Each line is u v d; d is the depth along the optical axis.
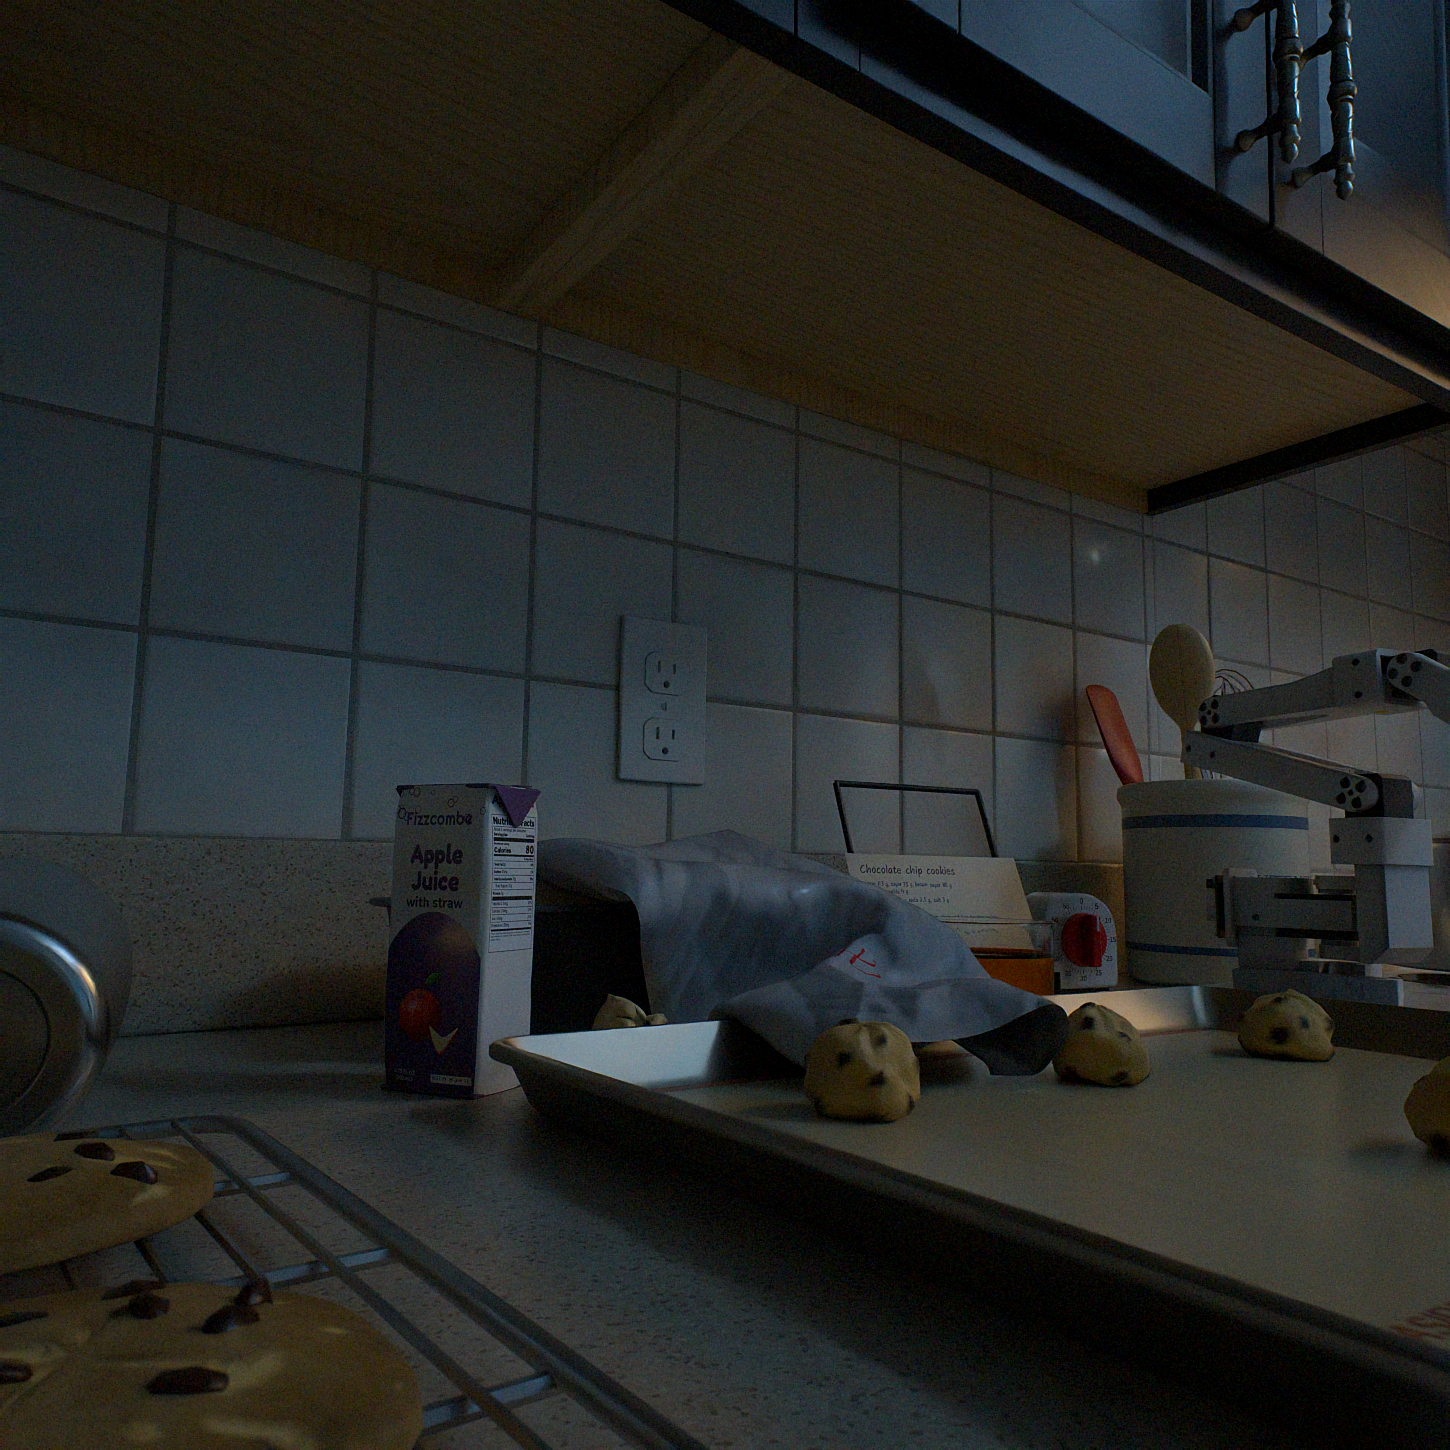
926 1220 0.231
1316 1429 0.172
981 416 0.957
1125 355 0.845
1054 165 0.602
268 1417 0.129
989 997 0.448
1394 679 0.671
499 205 0.668
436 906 0.435
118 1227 0.209
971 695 0.969
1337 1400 0.167
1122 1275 0.186
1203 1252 0.249
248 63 0.559
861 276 0.738
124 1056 0.511
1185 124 0.641
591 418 0.776
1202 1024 0.641
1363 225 0.754
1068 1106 0.402
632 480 0.790
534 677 0.734
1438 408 0.919
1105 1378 0.197
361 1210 0.233
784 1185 0.271
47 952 0.308
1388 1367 0.153
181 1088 0.439
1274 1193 0.297
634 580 0.784
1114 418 0.959
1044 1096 0.419
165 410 0.622
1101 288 0.750
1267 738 1.229
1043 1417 0.182
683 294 0.764
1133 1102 0.412
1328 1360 0.166
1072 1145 0.343
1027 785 1.000
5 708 0.567
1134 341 0.823
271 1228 0.270
